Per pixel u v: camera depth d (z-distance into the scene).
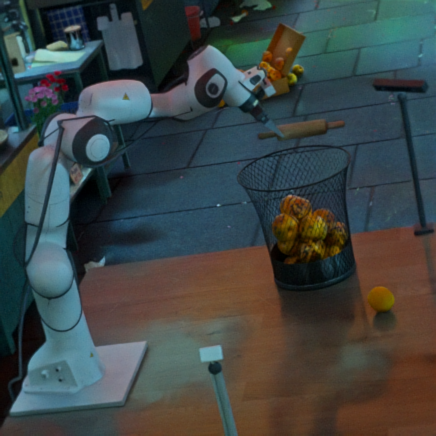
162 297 3.741
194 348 3.404
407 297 3.410
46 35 8.437
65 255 3.191
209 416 3.066
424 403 2.913
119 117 3.197
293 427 2.940
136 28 8.309
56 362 3.285
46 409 3.243
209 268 3.859
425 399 2.927
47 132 3.194
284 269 3.580
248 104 3.451
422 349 3.140
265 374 3.195
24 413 3.259
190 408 3.120
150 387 3.259
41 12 8.377
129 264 4.018
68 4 8.322
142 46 8.352
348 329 3.317
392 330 3.261
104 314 3.719
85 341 3.295
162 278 3.865
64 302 3.218
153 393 3.227
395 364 3.102
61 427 3.167
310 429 2.917
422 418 2.857
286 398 3.066
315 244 3.513
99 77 8.494
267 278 3.707
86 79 8.516
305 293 3.564
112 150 7.249
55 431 3.155
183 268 3.900
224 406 2.533
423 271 3.531
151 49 8.453
